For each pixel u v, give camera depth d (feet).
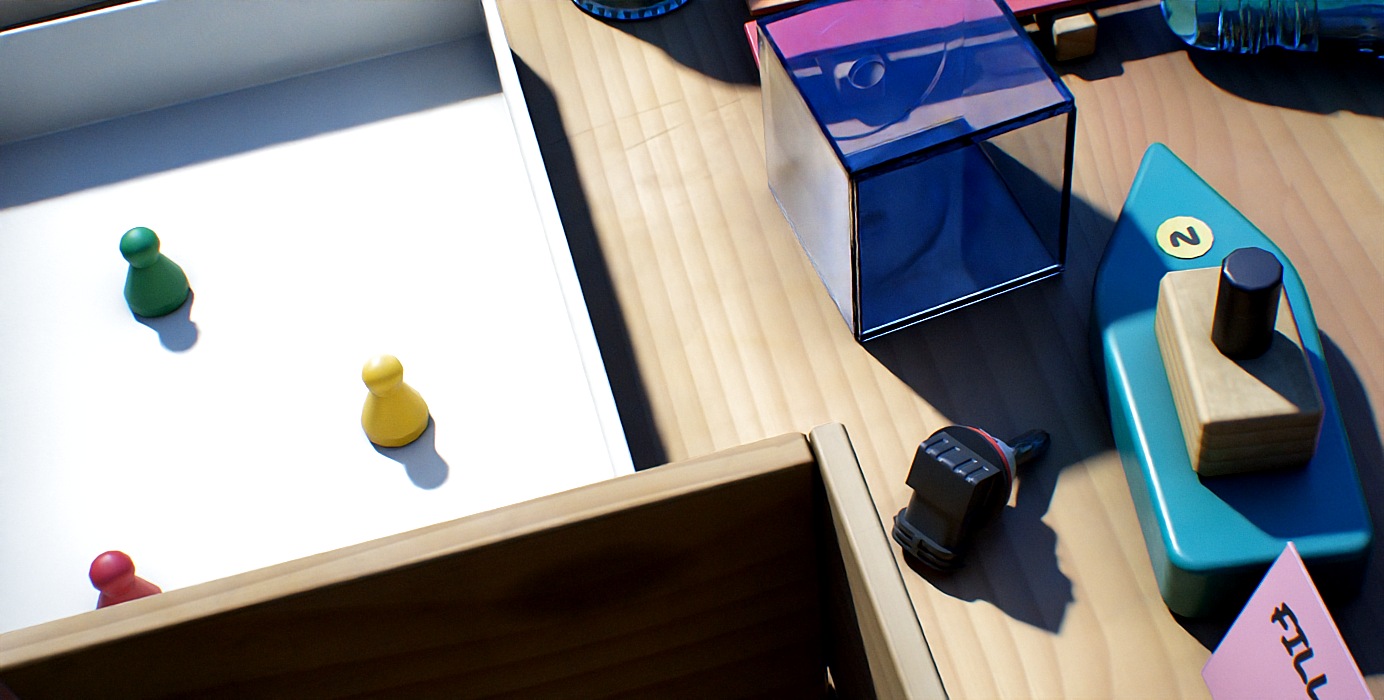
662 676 1.681
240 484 2.345
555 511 1.523
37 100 2.670
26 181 2.659
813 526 1.588
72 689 1.508
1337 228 2.470
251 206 2.605
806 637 1.692
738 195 2.571
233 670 1.539
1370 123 2.568
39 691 1.501
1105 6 2.727
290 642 1.532
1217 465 2.134
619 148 2.634
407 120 2.677
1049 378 2.366
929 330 2.421
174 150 2.674
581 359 2.404
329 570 1.505
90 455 2.385
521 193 2.585
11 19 2.849
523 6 2.807
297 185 2.621
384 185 2.610
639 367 2.418
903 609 1.452
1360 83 2.610
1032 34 2.705
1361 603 2.162
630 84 2.702
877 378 2.384
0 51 2.605
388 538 1.519
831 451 1.537
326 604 1.511
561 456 2.337
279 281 2.525
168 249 2.570
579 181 2.604
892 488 2.291
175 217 2.602
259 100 2.719
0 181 2.663
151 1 2.610
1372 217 2.477
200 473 2.358
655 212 2.563
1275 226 2.479
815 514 1.582
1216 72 2.640
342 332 2.469
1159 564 2.154
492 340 2.446
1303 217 2.484
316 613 1.515
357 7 2.689
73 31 2.610
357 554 1.512
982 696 2.128
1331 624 1.935
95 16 2.603
